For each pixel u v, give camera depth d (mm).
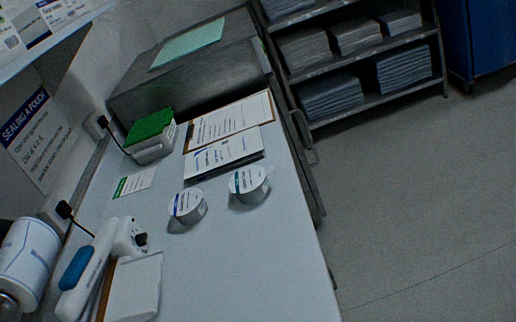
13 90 810
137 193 1028
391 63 2130
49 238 592
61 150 951
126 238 718
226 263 684
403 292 1361
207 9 2234
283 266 628
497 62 1924
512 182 1521
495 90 2113
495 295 1159
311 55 2103
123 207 996
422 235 1541
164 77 1258
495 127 1858
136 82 1306
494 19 1759
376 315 1332
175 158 1107
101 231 707
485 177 1625
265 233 710
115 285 642
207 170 928
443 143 1947
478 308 1154
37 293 512
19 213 709
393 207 1744
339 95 2248
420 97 2392
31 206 758
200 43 1349
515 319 1050
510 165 1604
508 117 1870
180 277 698
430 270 1384
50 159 887
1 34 507
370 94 2333
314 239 650
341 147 2299
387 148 2114
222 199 852
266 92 1224
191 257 733
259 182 773
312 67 2145
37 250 550
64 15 756
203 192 822
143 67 1467
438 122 2108
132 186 1069
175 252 763
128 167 1190
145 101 1304
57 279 718
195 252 741
